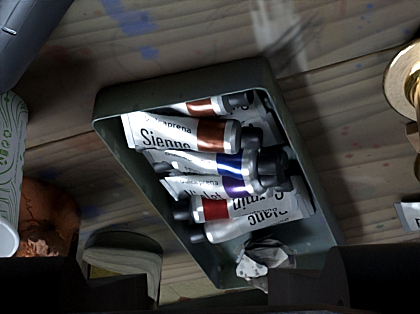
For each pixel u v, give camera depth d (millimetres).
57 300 124
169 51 526
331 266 135
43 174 648
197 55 529
